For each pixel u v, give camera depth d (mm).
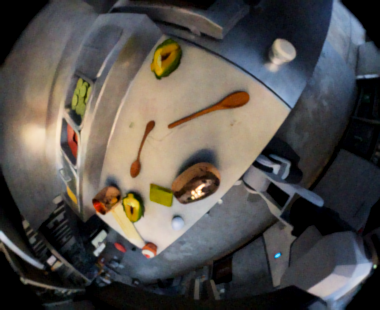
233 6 154
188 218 438
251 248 1355
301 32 181
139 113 355
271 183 587
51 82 203
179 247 1871
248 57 263
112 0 148
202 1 145
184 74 300
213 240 1668
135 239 567
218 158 352
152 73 312
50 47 107
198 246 1773
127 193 462
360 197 405
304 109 959
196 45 278
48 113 260
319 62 719
